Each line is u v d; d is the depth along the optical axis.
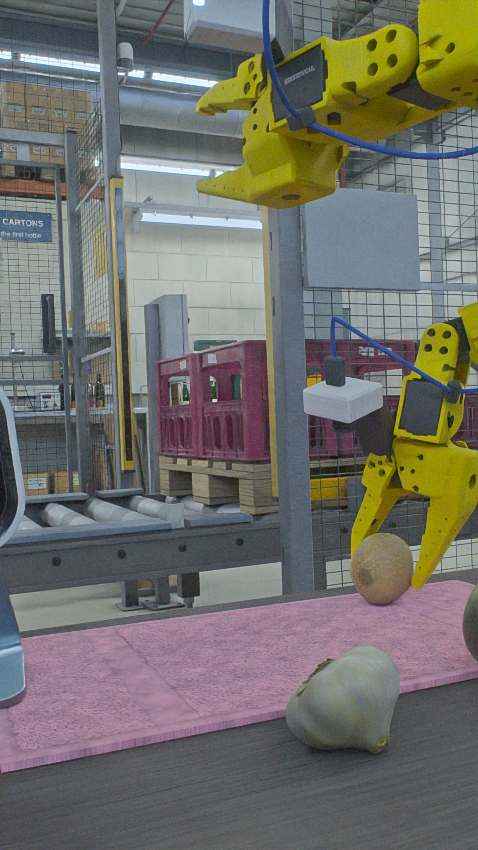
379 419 0.503
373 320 12.991
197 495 2.646
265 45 0.302
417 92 0.336
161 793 0.287
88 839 0.258
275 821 0.264
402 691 0.378
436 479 0.504
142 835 0.259
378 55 0.327
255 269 7.236
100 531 1.941
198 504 2.748
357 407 0.471
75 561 1.921
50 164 4.040
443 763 0.303
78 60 9.302
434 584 0.597
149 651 0.452
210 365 2.495
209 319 7.056
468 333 0.489
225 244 7.119
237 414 2.340
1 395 0.368
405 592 0.575
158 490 3.314
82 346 4.018
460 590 0.574
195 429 2.631
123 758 0.319
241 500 2.336
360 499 2.240
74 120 6.762
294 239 1.862
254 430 2.262
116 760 0.317
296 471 1.863
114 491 2.981
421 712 0.355
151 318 3.303
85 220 6.616
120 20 9.421
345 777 0.294
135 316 6.785
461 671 0.396
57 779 0.302
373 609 0.528
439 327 0.497
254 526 2.106
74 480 6.005
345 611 0.526
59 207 4.058
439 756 0.309
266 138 0.386
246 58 10.205
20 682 0.384
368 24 9.825
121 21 9.514
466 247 10.814
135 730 0.336
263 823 0.263
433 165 11.366
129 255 6.765
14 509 0.371
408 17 9.689
